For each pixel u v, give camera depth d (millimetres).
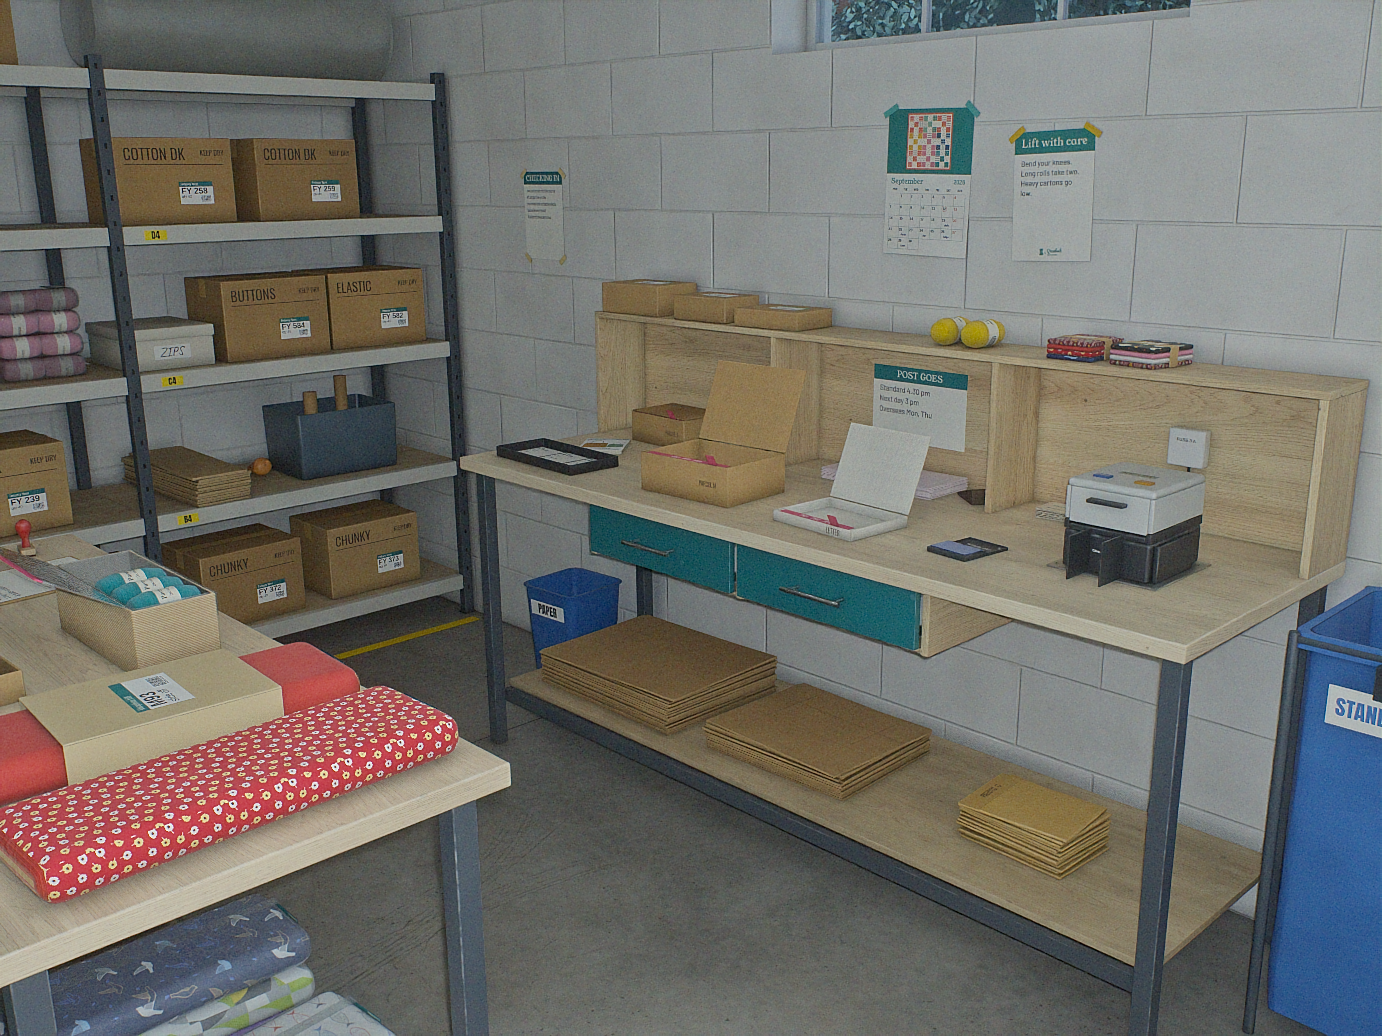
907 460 3014
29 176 4340
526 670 4578
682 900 3128
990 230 3187
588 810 3571
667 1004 2738
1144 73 2837
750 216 3747
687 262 3968
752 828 3467
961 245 3251
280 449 4799
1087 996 2753
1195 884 2808
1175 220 2849
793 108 3559
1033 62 3021
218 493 4383
